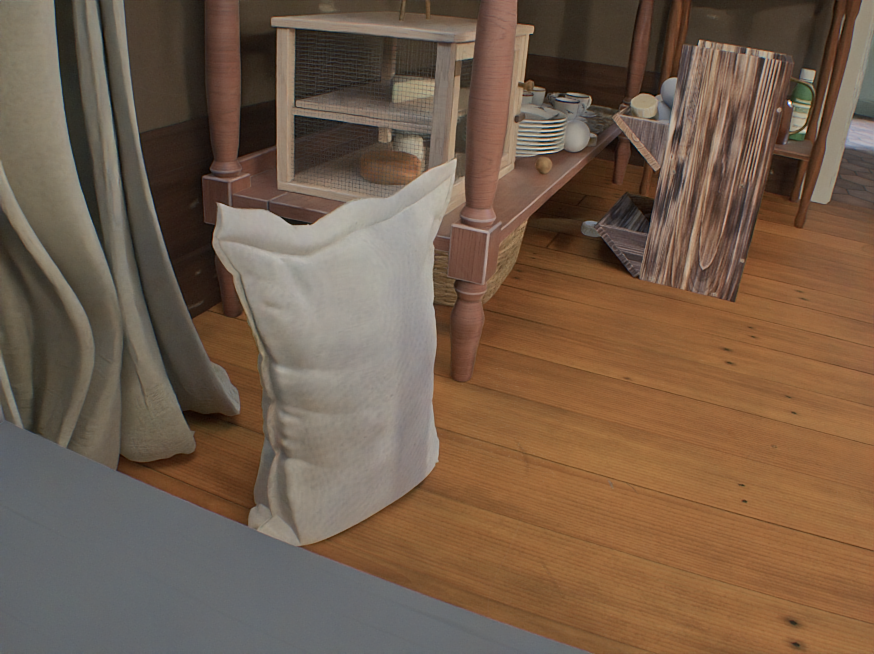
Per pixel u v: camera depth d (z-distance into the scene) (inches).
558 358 45.03
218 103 39.70
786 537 31.32
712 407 41.09
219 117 40.13
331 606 15.31
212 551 16.43
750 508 33.08
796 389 43.67
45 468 18.39
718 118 50.30
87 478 18.23
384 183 43.69
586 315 50.98
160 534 16.73
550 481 34.11
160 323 32.12
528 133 54.94
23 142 22.74
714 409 40.91
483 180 35.72
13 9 20.56
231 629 14.48
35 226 25.31
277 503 29.09
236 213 22.65
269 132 48.96
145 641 13.93
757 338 49.85
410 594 15.81
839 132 82.39
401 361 27.96
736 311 53.81
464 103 44.01
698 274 55.68
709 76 49.36
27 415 29.55
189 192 42.94
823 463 36.68
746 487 34.52
